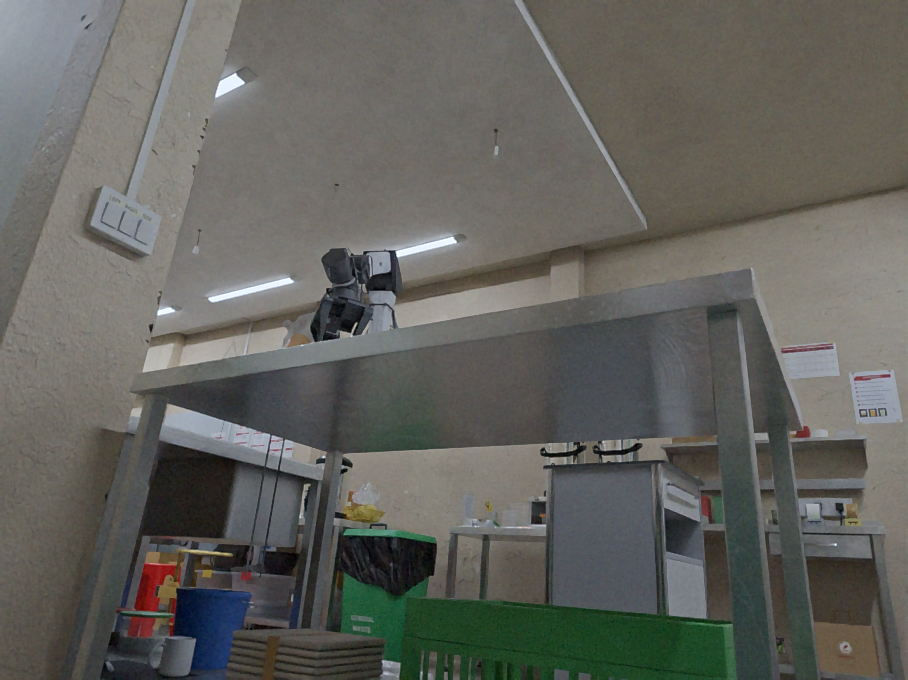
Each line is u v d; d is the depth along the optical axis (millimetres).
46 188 1500
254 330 6567
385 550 3722
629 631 873
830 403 3574
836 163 3638
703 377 1052
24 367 1359
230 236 4759
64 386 1425
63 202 1478
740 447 745
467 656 975
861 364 3562
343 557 3866
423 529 4671
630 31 2895
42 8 2098
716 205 4105
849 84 3090
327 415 1498
